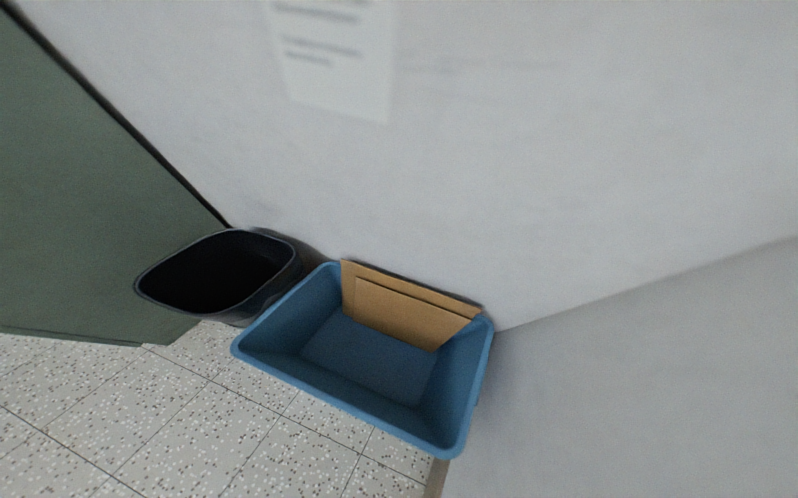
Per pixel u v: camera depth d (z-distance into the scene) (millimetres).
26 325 479
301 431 683
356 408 445
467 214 352
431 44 197
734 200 215
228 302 789
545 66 183
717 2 135
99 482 573
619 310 361
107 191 486
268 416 700
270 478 608
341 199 435
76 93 394
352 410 442
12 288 438
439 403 604
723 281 255
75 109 401
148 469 597
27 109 362
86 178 451
